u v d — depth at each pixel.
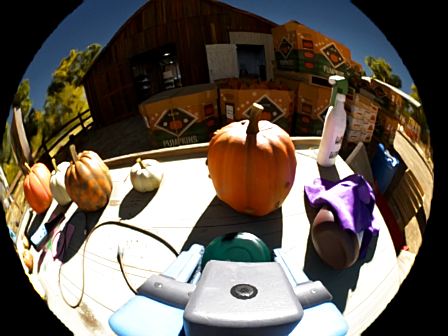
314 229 0.156
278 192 0.199
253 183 0.188
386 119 1.441
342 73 1.073
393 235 0.244
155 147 1.948
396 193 0.585
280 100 1.475
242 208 0.227
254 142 0.187
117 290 0.146
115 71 3.523
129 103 4.489
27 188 0.157
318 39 0.847
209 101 1.605
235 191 0.206
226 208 0.286
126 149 2.537
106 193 0.299
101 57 2.947
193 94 1.420
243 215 0.269
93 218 0.275
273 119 1.632
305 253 0.186
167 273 0.077
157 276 0.060
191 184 0.349
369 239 0.123
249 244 0.135
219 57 3.648
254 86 1.470
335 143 0.286
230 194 0.215
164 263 0.202
